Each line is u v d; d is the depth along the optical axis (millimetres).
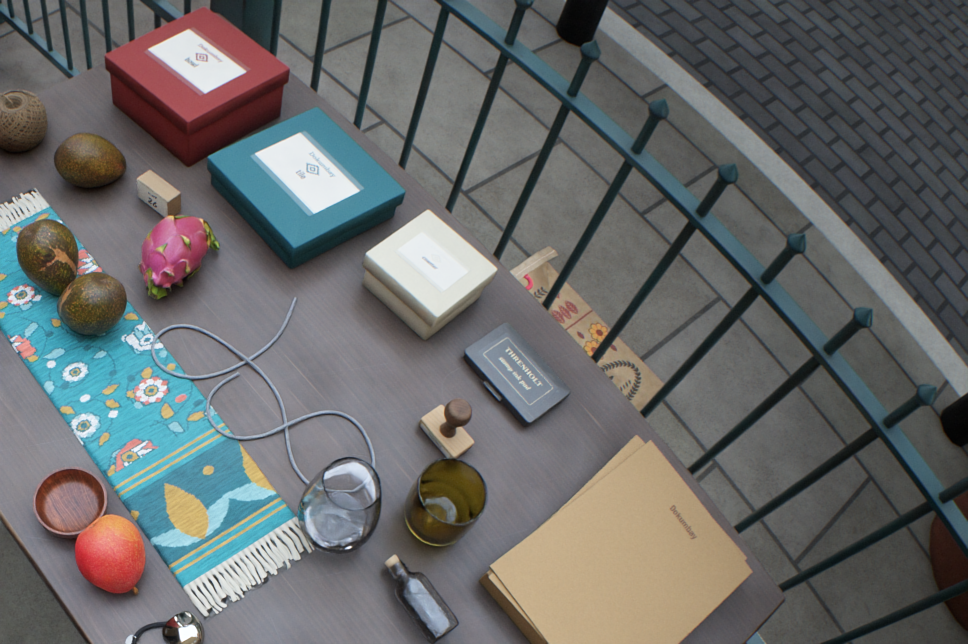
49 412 1057
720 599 914
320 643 961
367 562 985
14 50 2303
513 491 1002
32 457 1041
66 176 1118
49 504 1012
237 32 1124
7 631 1800
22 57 2291
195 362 1069
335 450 1027
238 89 1087
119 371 1067
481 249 1106
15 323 1093
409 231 1042
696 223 859
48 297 1104
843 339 768
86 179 1116
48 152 1183
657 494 955
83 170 1102
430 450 1022
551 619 919
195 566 989
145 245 1058
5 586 1828
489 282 1041
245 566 987
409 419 1035
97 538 931
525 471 1009
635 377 1905
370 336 1070
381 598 972
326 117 1117
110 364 1070
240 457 1027
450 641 954
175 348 1076
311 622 968
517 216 1139
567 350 1056
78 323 1028
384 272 1029
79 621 981
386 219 1121
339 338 1071
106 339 1081
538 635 922
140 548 947
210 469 1023
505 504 998
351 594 975
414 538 991
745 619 941
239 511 1007
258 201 1075
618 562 934
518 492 1002
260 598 979
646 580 926
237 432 1039
